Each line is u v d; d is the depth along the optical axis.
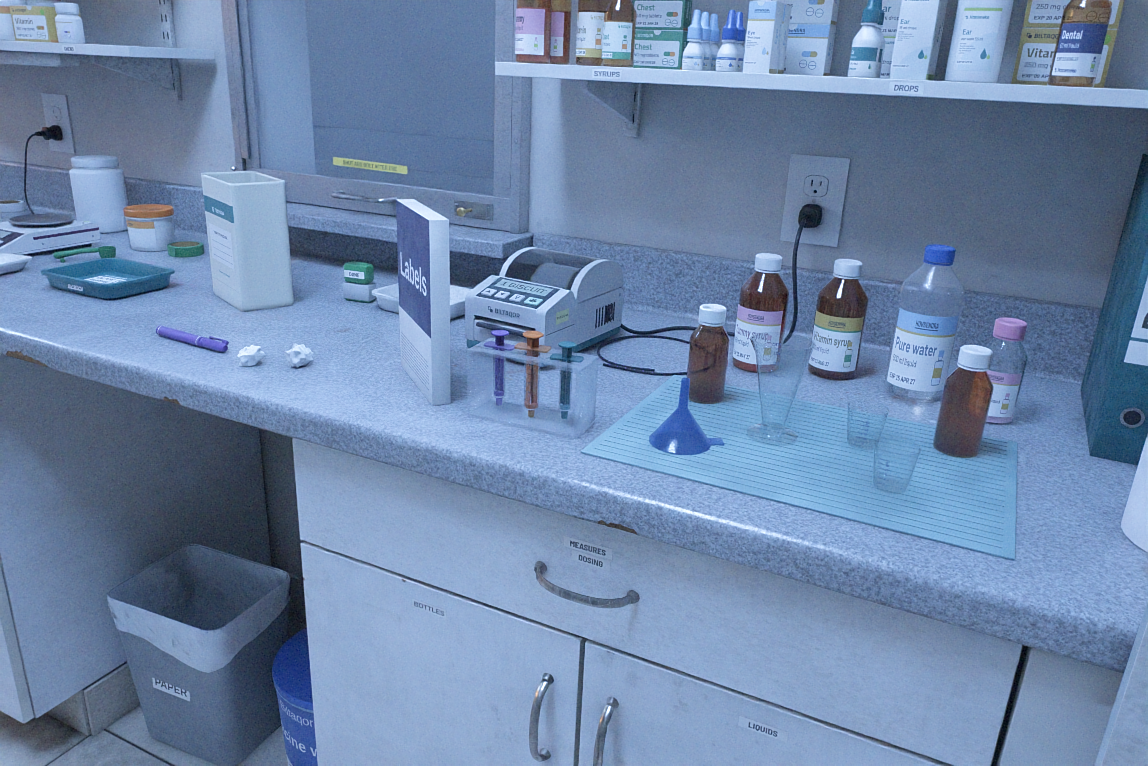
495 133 1.421
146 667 1.584
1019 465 0.885
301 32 1.725
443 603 0.970
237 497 1.903
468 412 0.957
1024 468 0.879
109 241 1.720
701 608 0.815
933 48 1.004
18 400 1.418
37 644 1.534
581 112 1.370
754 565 0.747
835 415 0.987
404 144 3.349
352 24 3.321
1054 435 0.966
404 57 3.260
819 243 1.259
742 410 0.991
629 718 0.896
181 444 1.736
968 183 1.152
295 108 1.750
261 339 1.171
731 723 0.839
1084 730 0.685
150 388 1.054
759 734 0.828
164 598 1.691
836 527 0.746
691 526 0.764
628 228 1.392
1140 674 0.598
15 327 1.175
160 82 1.704
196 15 1.668
